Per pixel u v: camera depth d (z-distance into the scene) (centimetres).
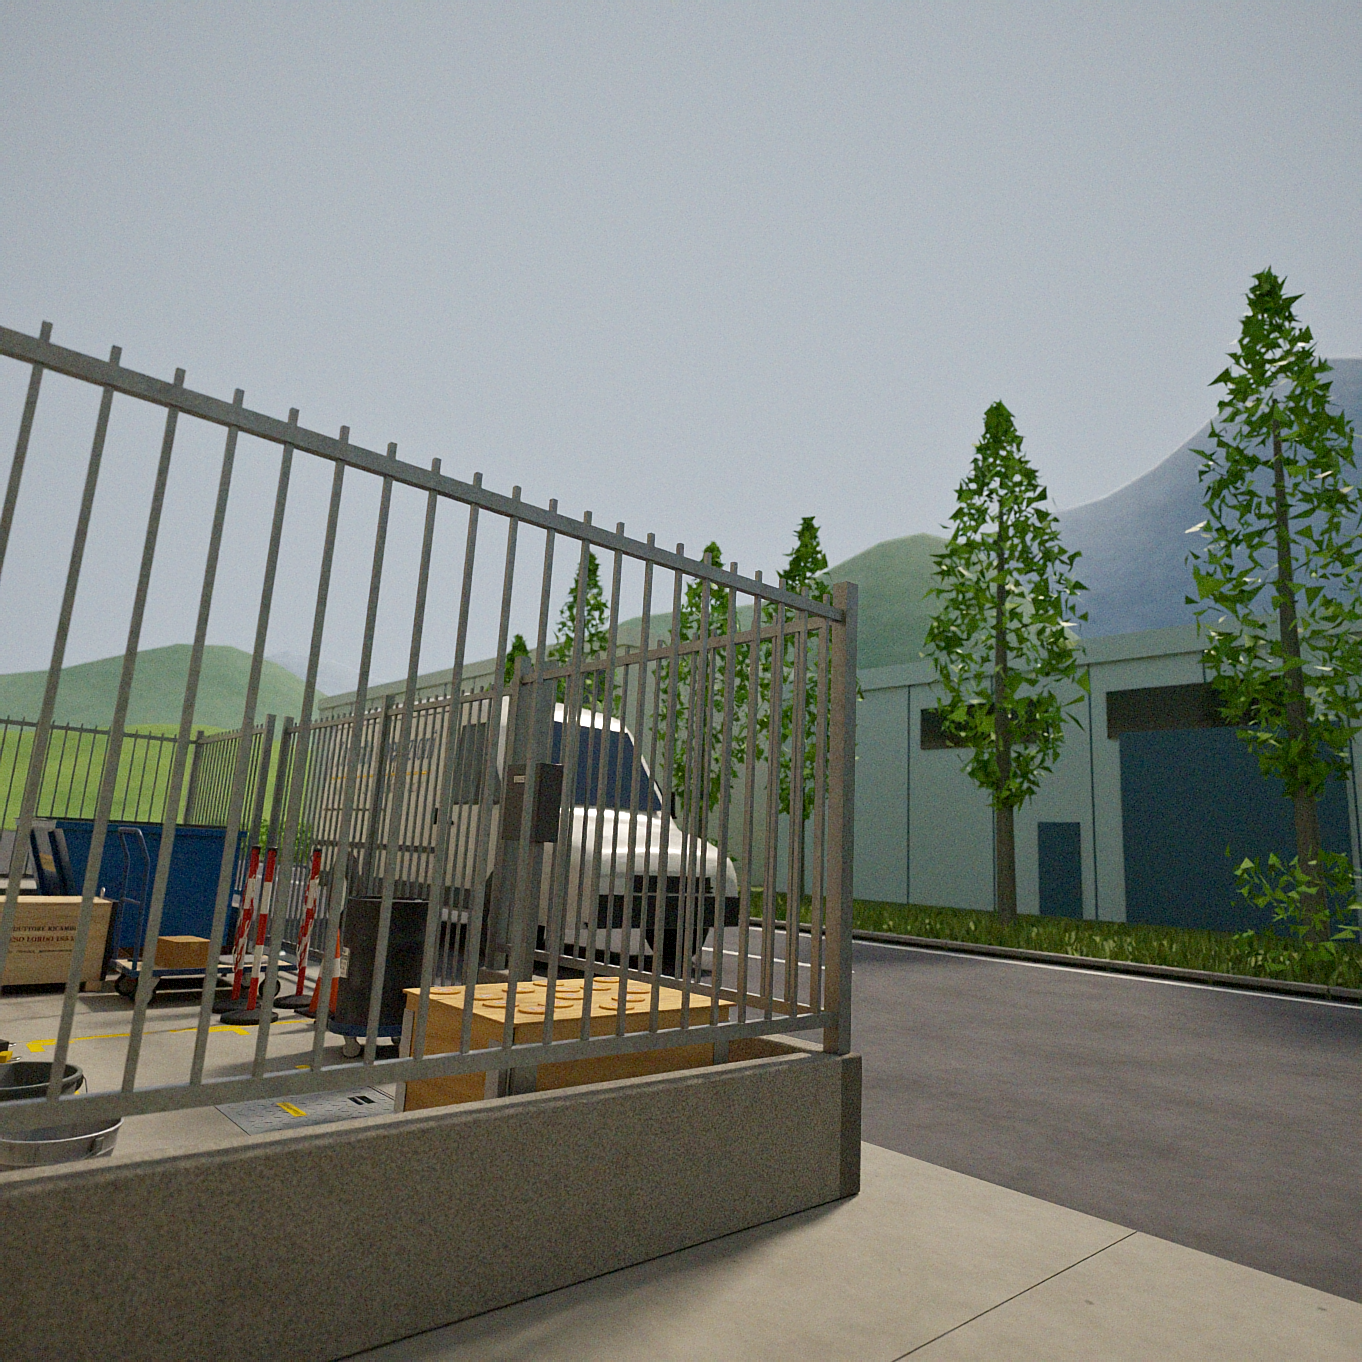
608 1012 251.6
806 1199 262.5
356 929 425.0
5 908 152.5
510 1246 200.3
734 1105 248.2
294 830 184.8
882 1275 223.9
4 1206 144.1
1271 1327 208.1
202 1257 161.3
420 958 433.5
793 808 316.3
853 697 307.9
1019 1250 243.1
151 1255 156.3
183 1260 159.3
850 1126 278.5
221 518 182.1
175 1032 448.0
